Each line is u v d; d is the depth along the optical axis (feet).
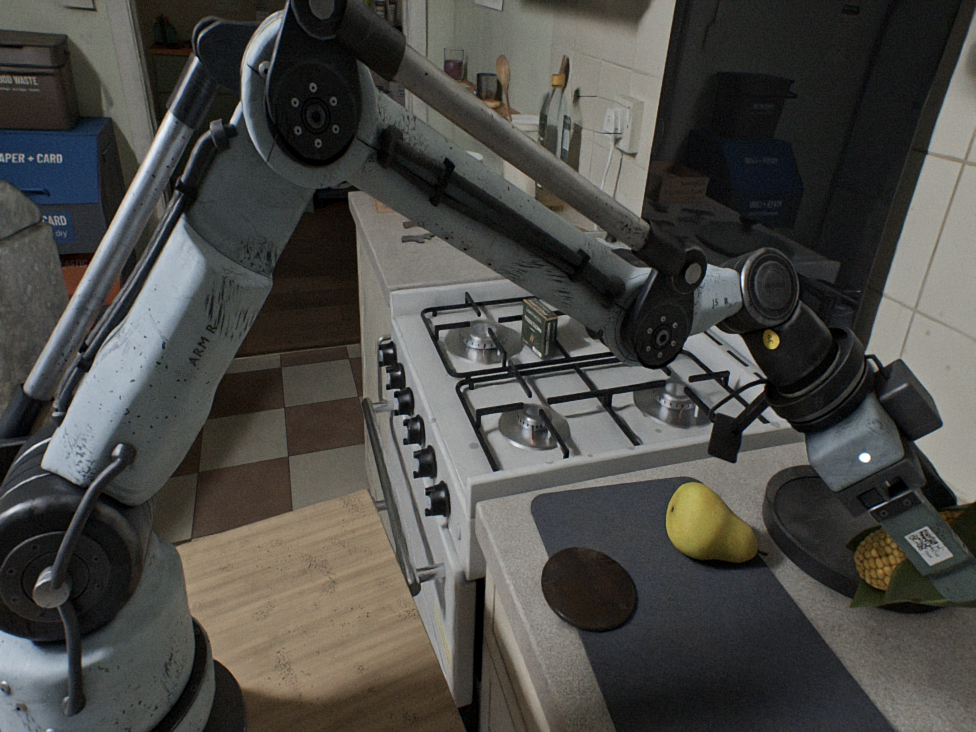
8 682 1.288
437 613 3.412
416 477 3.351
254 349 10.245
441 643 3.380
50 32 7.911
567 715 1.944
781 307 1.575
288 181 1.267
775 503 2.657
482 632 3.132
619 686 2.008
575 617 2.171
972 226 2.701
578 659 2.092
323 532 2.406
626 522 2.574
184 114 1.293
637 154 4.853
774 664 2.106
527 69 6.761
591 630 2.148
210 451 8.176
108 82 8.212
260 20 14.078
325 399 9.172
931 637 2.258
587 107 5.533
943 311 2.825
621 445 3.239
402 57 1.037
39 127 7.519
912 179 2.902
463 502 2.885
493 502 2.660
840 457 1.577
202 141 1.197
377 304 5.321
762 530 2.603
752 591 2.332
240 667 1.968
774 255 1.584
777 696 2.020
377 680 1.937
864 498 1.611
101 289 1.367
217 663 1.787
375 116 1.153
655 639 2.148
